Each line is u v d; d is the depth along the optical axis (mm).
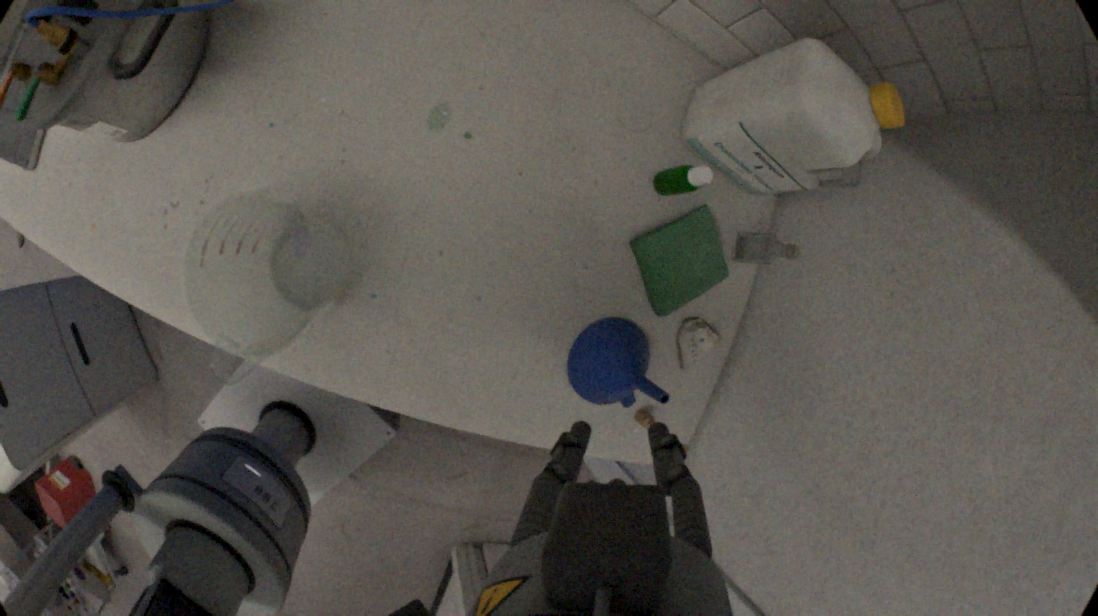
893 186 315
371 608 1420
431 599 1510
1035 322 121
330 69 297
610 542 75
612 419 477
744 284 507
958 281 220
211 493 381
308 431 892
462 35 331
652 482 594
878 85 203
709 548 116
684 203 450
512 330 414
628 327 439
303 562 1269
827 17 236
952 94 191
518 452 1479
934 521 173
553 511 157
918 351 256
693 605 75
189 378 1002
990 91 136
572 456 210
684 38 401
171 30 156
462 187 369
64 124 98
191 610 224
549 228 404
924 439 221
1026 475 94
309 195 321
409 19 309
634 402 479
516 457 1481
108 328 697
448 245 376
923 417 230
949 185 233
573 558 71
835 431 330
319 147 314
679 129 429
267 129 289
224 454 478
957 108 200
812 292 422
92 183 199
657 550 70
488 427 427
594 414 467
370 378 375
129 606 833
